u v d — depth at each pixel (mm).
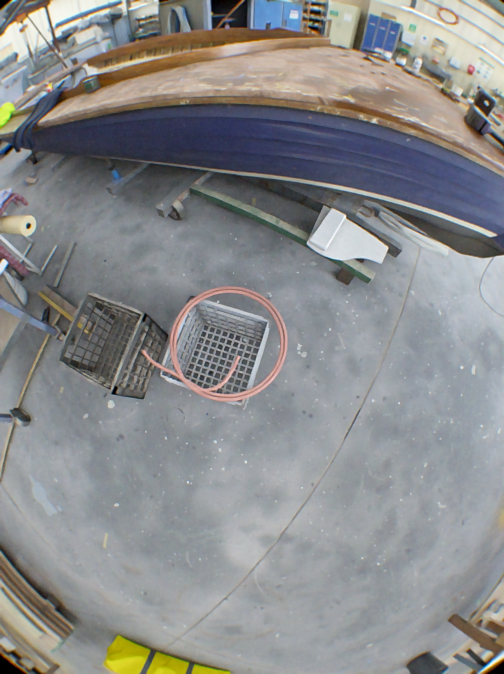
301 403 1128
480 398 1129
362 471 1026
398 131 444
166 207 1257
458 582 695
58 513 867
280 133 565
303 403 1128
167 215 1452
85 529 860
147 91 452
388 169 634
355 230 1225
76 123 560
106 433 1047
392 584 782
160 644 585
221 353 1180
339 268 1354
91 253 1363
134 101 459
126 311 1000
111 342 1190
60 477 944
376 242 1207
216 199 1299
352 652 558
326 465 1038
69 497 913
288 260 1358
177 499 970
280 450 1060
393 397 1139
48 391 1088
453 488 965
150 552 861
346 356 1200
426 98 461
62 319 1222
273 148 640
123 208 1481
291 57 503
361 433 1085
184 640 628
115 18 3037
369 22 2412
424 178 624
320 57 520
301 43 575
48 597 544
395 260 1393
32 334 1186
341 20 2704
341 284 1322
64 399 1083
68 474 956
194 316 1087
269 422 1099
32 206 1560
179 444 1054
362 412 1116
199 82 442
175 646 593
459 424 1085
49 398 1077
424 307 1300
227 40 1161
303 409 1119
